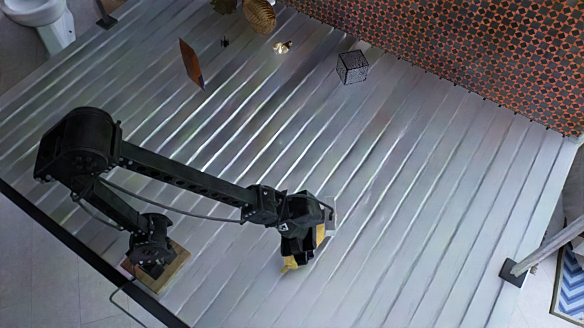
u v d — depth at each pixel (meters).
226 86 1.499
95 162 0.680
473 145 1.381
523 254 1.193
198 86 1.497
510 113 1.450
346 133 1.400
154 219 1.019
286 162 1.341
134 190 1.285
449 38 1.401
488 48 1.345
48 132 0.727
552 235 2.151
